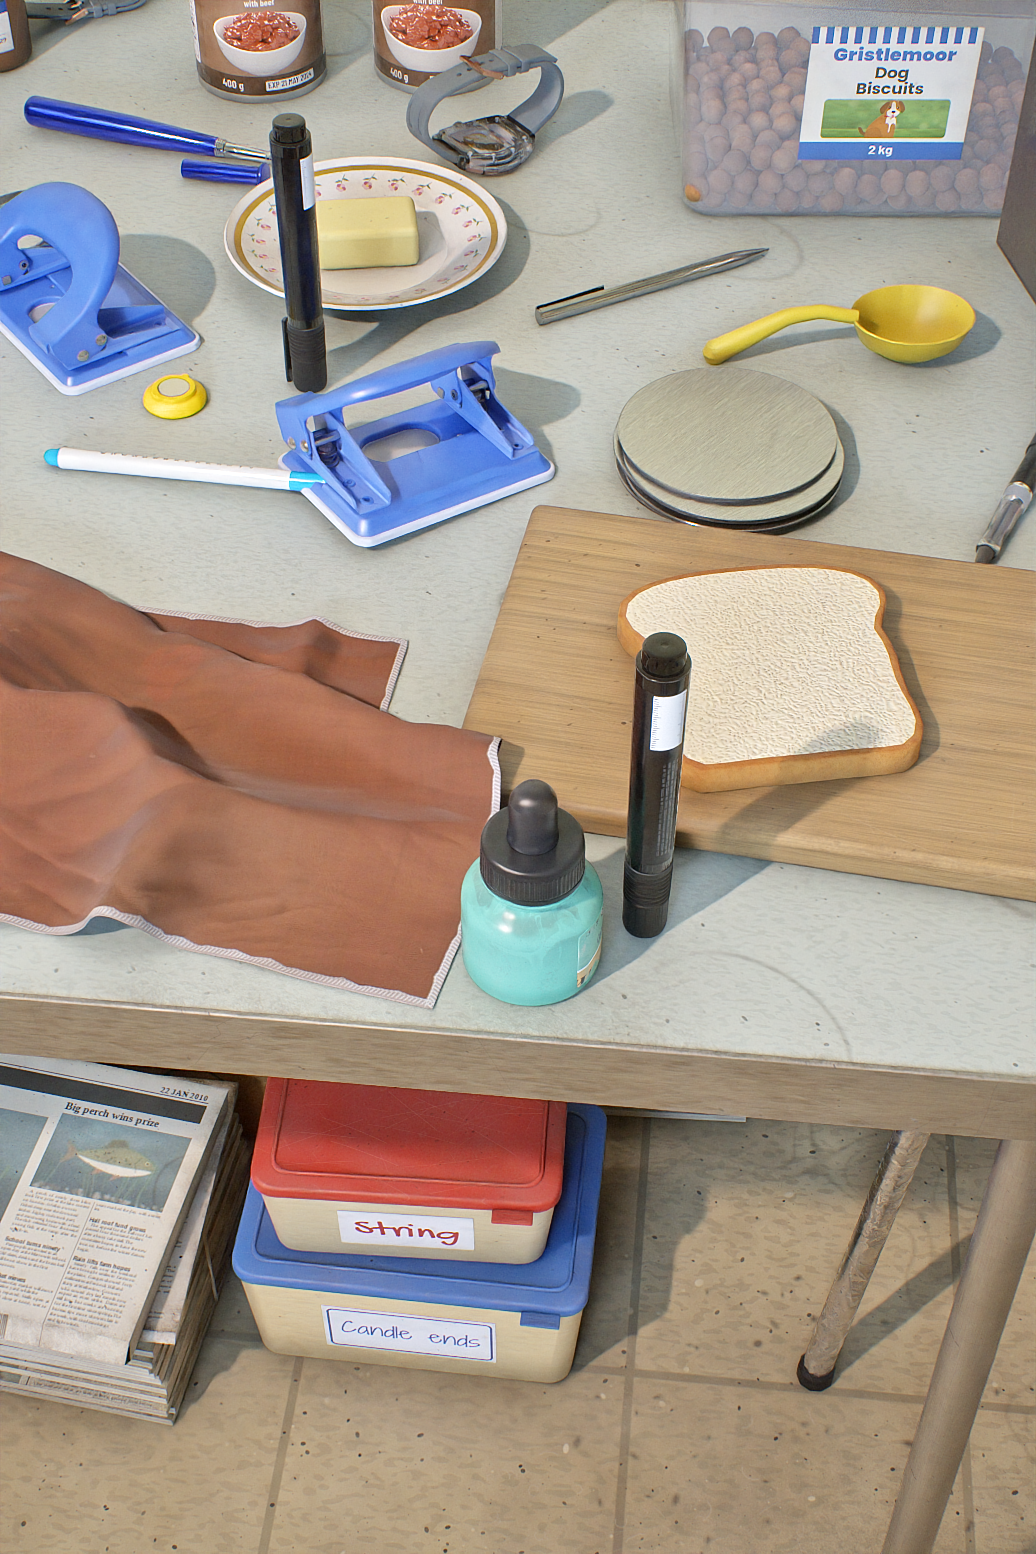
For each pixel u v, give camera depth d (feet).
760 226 3.673
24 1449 4.714
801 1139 5.305
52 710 2.710
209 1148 4.804
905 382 3.353
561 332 3.443
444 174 3.681
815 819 2.617
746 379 3.268
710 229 3.665
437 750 2.670
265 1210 4.688
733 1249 5.083
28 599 2.895
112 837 2.604
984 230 3.669
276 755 2.728
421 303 3.499
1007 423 3.279
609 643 2.840
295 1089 4.556
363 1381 4.835
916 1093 2.437
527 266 3.579
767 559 2.965
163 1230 4.607
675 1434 4.750
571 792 2.646
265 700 2.748
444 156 3.725
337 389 3.005
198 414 3.280
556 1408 4.792
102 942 2.539
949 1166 5.253
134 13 4.206
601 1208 5.160
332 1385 4.827
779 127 3.707
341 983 2.493
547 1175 4.410
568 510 3.038
